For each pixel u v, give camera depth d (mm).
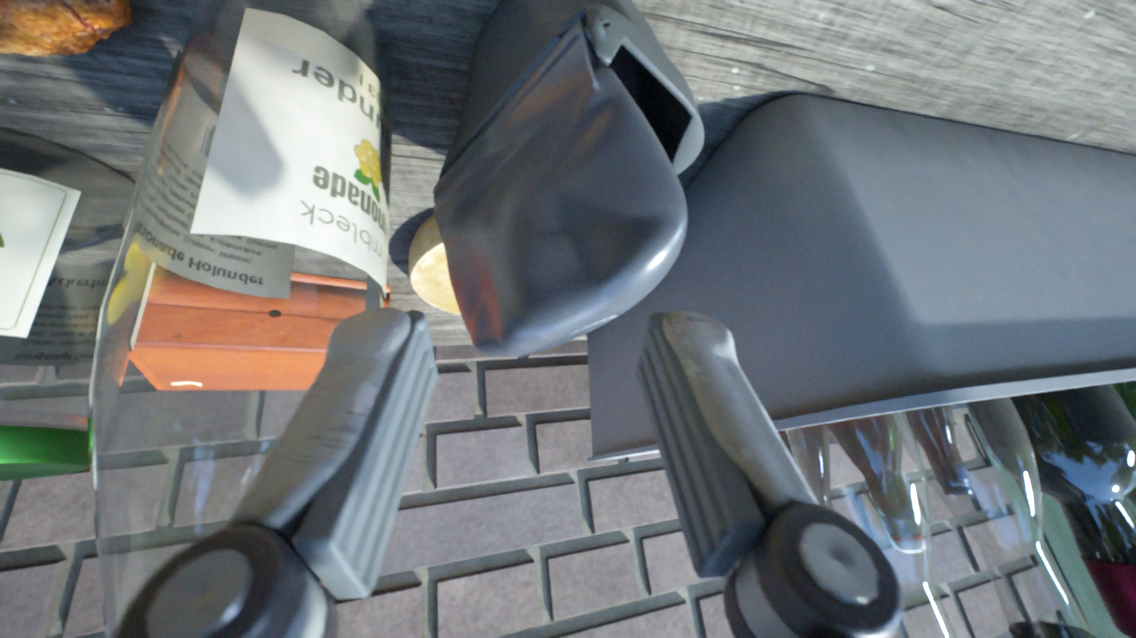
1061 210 222
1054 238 205
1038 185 229
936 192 194
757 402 56
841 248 164
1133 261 217
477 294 132
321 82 117
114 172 199
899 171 194
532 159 111
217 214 91
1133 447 252
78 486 396
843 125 200
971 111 239
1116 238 224
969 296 162
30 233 163
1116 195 253
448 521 470
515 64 128
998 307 164
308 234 100
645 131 94
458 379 535
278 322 286
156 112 173
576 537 504
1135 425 258
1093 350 168
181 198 127
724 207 225
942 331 148
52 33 123
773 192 191
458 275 140
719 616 510
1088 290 190
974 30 188
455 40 161
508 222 110
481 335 133
